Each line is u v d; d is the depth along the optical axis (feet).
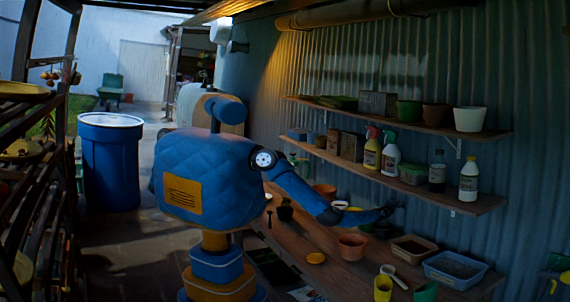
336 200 5.523
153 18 27.720
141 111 20.917
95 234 4.570
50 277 1.301
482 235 3.405
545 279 2.355
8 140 1.546
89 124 6.365
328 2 7.611
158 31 27.826
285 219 4.342
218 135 3.633
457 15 4.785
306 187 3.263
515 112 3.672
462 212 3.015
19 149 2.612
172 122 19.285
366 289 2.620
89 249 3.877
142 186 8.274
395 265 3.218
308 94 7.293
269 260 4.947
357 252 3.319
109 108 18.444
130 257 4.198
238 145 3.458
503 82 3.911
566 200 2.871
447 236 3.718
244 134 9.966
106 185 6.103
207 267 2.818
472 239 3.443
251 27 11.391
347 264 3.189
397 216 4.458
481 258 3.259
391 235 4.137
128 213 6.183
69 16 22.426
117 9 25.545
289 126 7.651
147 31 27.121
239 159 3.287
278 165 3.376
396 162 4.313
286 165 3.420
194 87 10.205
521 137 3.542
